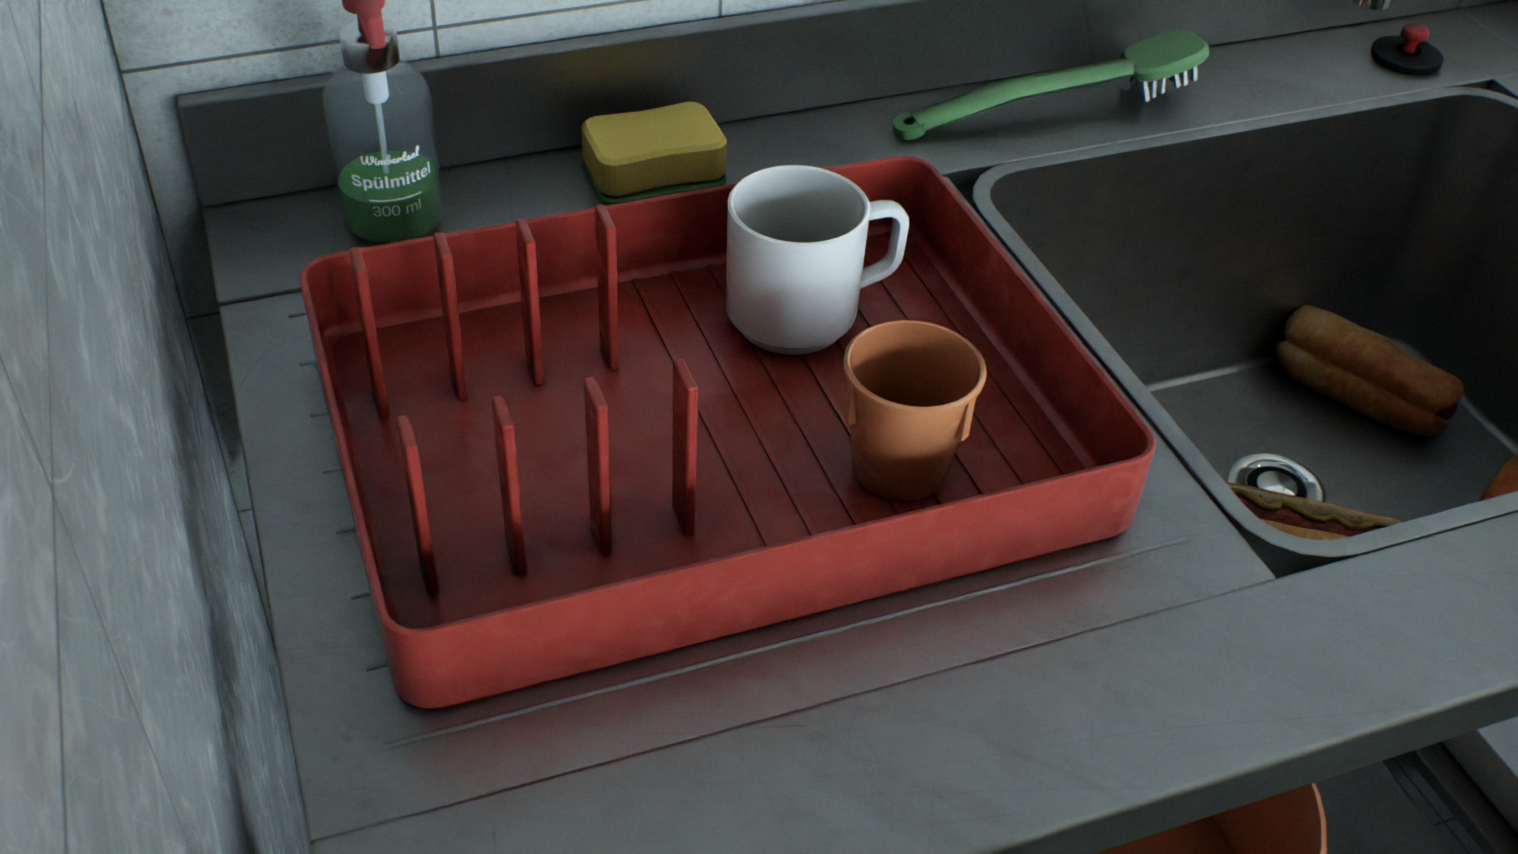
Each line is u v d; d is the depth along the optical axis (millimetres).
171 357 883
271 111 979
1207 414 1241
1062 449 852
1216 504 834
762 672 736
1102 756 702
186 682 604
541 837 661
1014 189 1082
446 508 804
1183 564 797
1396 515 1161
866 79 1123
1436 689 736
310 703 714
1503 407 1228
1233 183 1153
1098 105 1142
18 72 494
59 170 548
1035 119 1124
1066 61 1176
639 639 726
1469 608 776
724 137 1025
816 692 728
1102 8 1154
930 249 988
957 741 706
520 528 747
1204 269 1201
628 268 957
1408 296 1291
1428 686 738
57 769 325
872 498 819
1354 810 1512
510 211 1015
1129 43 1186
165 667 548
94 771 367
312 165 1014
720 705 721
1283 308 1263
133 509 554
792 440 851
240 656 918
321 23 968
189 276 1056
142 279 800
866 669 739
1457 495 1179
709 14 1060
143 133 975
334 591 766
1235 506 827
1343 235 1232
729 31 1056
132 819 407
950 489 826
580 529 795
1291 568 813
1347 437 1226
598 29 1039
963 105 1097
